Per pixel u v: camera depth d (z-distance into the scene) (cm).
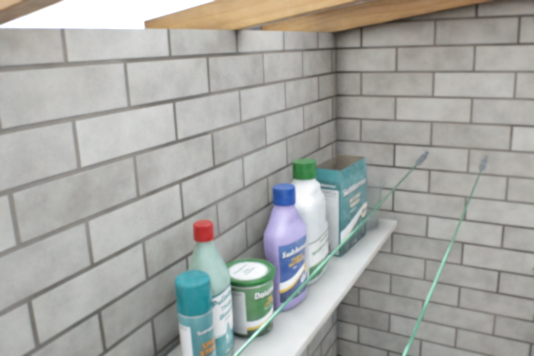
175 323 92.6
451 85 142.0
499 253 146.1
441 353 162.5
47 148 64.5
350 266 124.5
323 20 150.7
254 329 93.6
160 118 84.2
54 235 66.6
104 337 76.4
